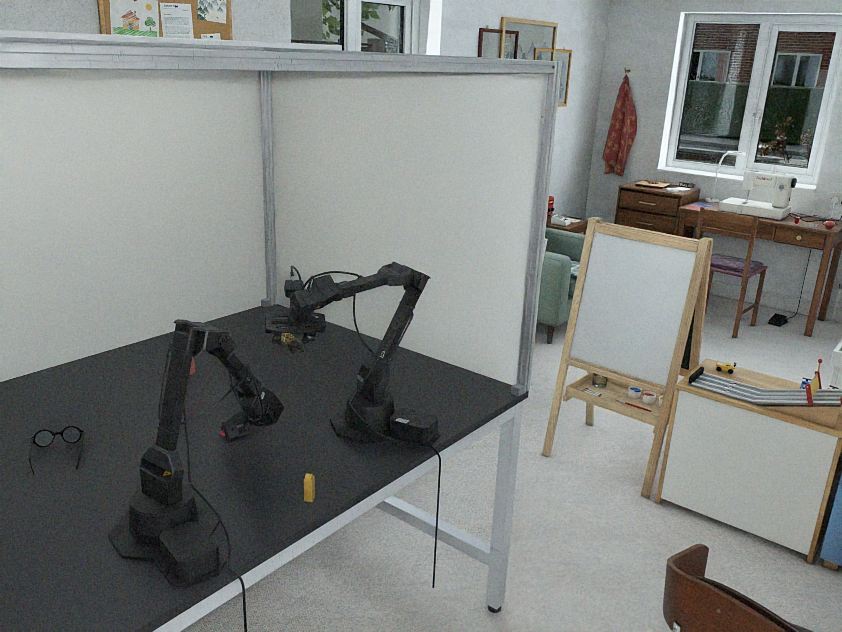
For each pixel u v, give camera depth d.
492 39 4.893
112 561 1.461
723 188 5.873
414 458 1.876
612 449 3.622
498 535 2.429
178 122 2.440
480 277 2.294
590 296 3.343
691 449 3.044
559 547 2.883
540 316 4.836
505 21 4.929
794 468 2.805
